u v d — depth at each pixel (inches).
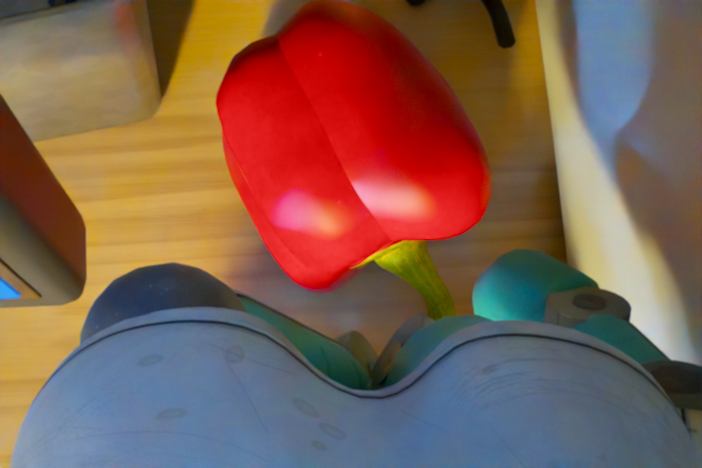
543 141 15.11
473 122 15.12
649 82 10.83
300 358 5.18
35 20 11.21
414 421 4.91
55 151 14.72
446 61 15.32
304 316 14.37
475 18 15.50
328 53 12.39
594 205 13.03
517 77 15.32
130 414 4.65
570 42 13.63
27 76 12.50
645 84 10.96
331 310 14.41
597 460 4.57
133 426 4.60
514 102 15.23
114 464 4.50
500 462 4.59
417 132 11.95
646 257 11.24
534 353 4.92
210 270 14.45
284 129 12.27
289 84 12.45
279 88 12.44
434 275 13.32
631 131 11.50
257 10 15.35
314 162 12.15
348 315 14.41
